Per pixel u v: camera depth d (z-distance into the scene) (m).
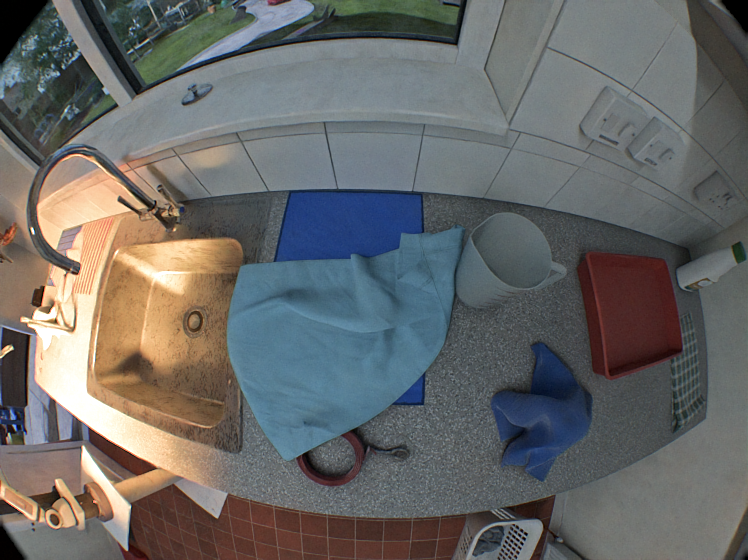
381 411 0.383
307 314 0.405
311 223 0.478
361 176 0.461
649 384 0.398
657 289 0.460
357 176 0.461
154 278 0.616
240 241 0.465
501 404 0.380
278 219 0.481
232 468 0.352
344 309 0.416
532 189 0.451
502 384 0.406
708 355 0.409
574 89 0.220
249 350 0.408
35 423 0.860
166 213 0.419
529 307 0.444
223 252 0.523
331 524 1.040
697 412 0.338
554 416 0.306
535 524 0.840
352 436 0.364
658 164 0.253
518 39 0.214
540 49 0.187
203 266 0.594
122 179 0.294
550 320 0.438
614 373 0.372
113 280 0.460
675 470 0.405
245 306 0.421
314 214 0.484
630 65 0.144
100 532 0.602
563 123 0.283
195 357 0.564
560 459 0.365
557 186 0.427
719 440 0.260
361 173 0.453
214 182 0.448
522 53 0.217
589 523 0.729
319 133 0.357
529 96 0.255
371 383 0.399
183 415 0.391
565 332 0.432
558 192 0.444
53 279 0.423
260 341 0.414
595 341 0.407
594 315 0.412
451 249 0.439
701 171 0.228
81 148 0.178
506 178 0.433
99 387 0.363
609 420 0.381
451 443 0.379
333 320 0.406
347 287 0.442
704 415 0.356
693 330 0.429
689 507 0.252
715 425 0.301
